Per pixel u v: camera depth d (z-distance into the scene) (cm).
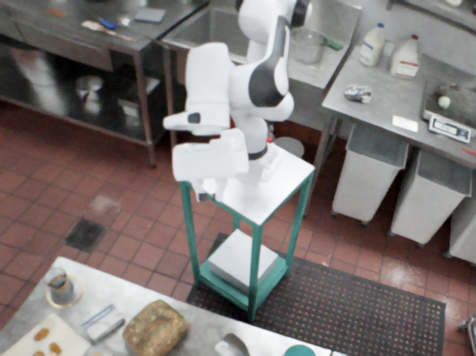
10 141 213.3
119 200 218.3
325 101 182.2
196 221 228.9
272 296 219.7
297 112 274.3
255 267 159.4
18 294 170.2
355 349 218.0
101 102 223.0
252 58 108.9
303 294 226.0
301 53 190.6
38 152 215.7
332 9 204.1
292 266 233.5
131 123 221.6
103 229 205.0
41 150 217.2
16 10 155.8
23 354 86.8
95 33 162.0
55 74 214.9
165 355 100.6
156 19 180.0
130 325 95.3
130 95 223.1
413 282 255.8
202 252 219.6
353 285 239.9
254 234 141.9
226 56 69.8
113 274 194.0
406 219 240.6
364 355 217.8
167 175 239.4
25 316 91.6
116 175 226.6
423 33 213.5
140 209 220.1
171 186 236.0
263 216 138.2
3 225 185.1
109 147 235.8
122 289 105.7
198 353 104.2
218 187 72.8
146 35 172.3
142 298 106.5
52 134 226.2
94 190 215.7
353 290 238.0
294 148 259.8
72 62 234.1
